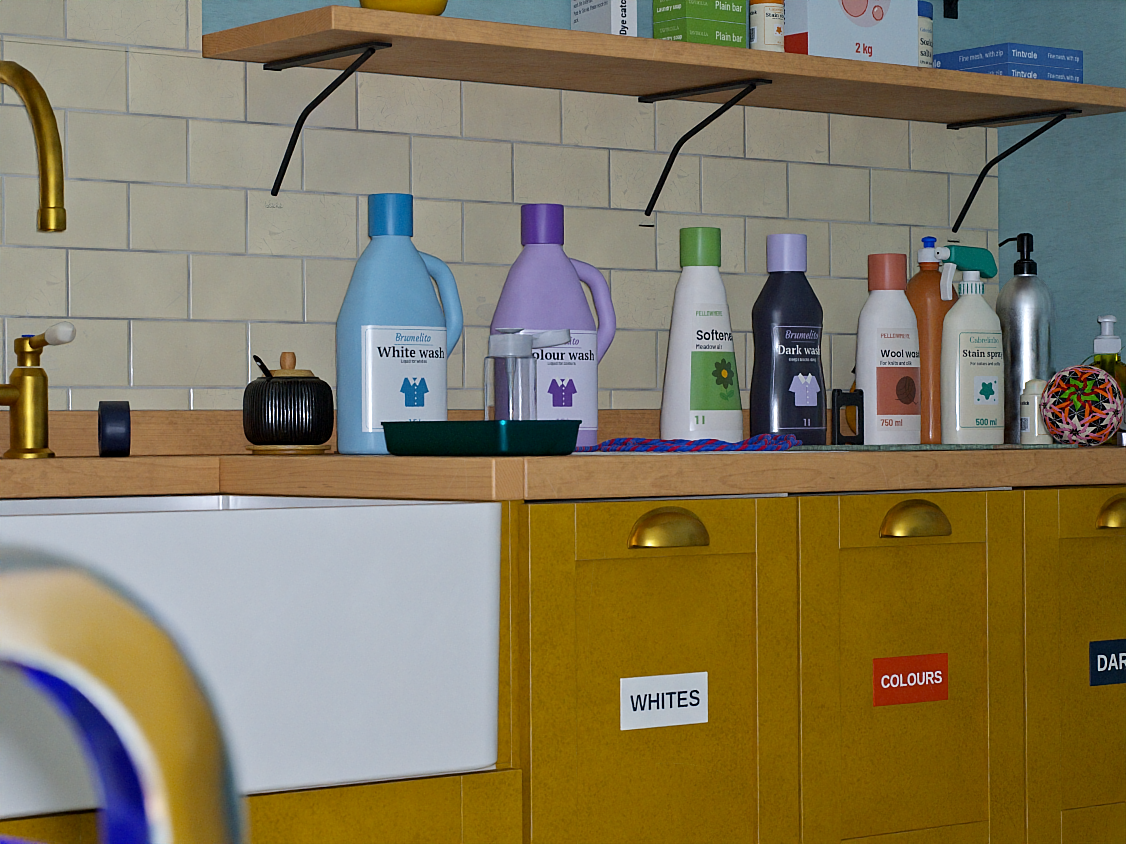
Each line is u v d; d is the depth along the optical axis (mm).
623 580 2653
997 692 2959
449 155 3274
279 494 2841
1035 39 3799
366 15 2886
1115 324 3687
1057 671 3017
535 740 2576
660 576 2682
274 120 3125
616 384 3428
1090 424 3107
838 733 2815
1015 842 2974
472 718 2505
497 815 2548
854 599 2841
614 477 2631
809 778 2789
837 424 3234
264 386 2994
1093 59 3716
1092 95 3581
